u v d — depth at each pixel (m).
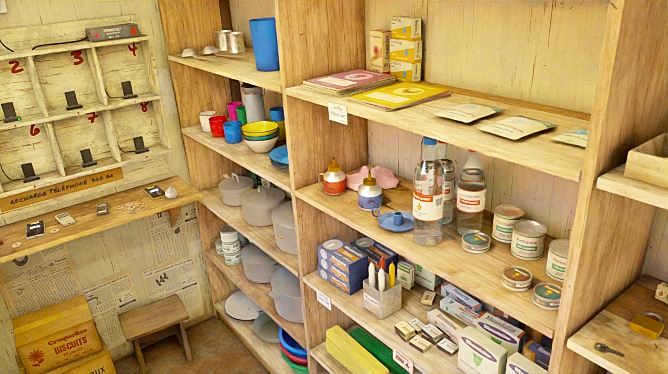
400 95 1.321
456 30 1.363
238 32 2.211
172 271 2.632
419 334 1.496
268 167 1.861
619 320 1.004
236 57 2.074
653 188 0.774
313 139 1.654
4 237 1.976
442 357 1.405
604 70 0.769
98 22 2.055
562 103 1.183
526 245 1.203
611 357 0.914
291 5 1.455
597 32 1.072
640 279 1.123
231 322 2.647
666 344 0.936
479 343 1.271
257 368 2.492
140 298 2.567
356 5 1.596
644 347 0.932
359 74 1.529
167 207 2.182
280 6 1.435
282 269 2.195
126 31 2.046
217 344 2.666
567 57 1.141
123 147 2.273
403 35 1.443
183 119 2.367
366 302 1.604
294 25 1.481
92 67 2.049
